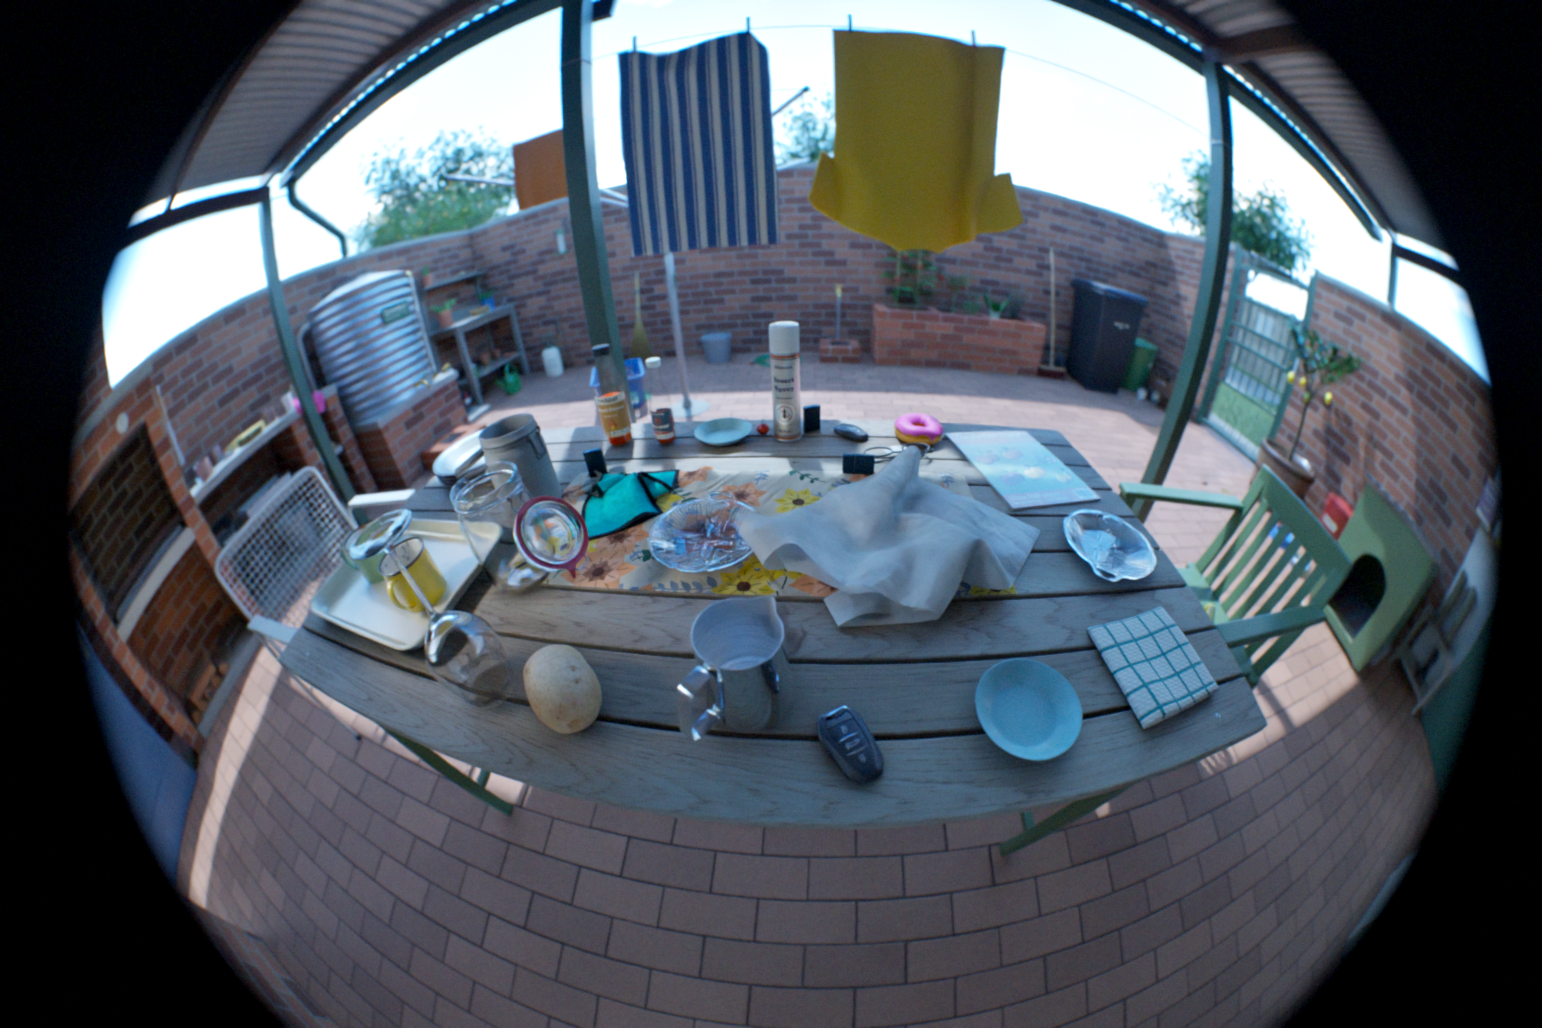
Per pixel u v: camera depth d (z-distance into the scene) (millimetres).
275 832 445
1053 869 682
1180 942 368
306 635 413
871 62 717
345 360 1725
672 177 959
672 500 689
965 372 3551
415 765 880
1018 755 312
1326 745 547
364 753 856
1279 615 464
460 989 374
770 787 329
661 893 721
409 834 695
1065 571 522
